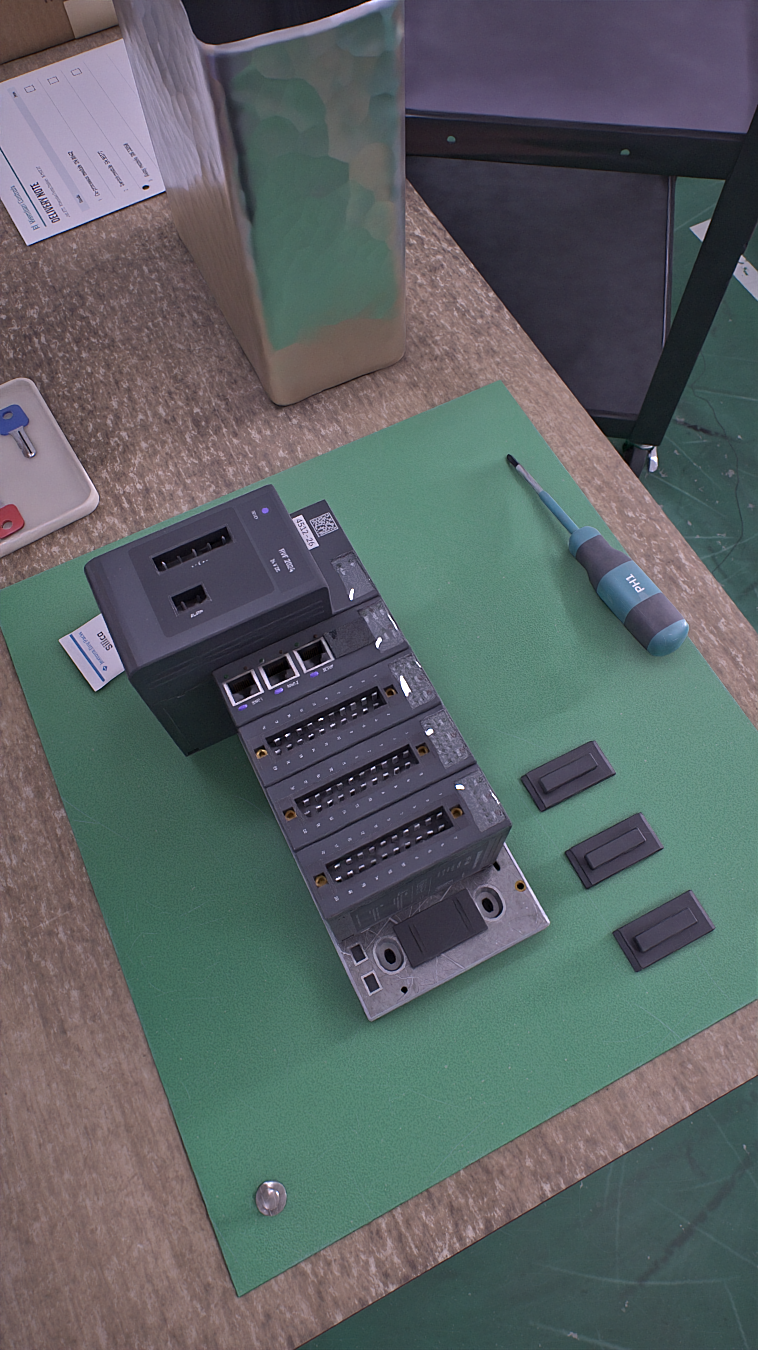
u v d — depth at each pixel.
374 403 0.605
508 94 1.032
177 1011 0.444
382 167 0.472
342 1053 0.434
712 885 0.461
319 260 0.508
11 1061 0.439
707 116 1.004
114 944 0.459
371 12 0.399
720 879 0.462
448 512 0.563
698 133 0.981
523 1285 1.106
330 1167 0.414
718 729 0.497
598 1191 1.145
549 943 0.452
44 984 0.454
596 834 0.470
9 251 0.679
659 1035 0.432
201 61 0.397
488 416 0.594
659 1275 1.105
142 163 0.713
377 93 0.434
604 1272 1.109
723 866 0.465
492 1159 0.414
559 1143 0.416
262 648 0.411
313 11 0.493
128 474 0.587
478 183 1.662
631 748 0.494
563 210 1.625
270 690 0.401
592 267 1.563
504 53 1.064
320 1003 0.444
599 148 1.010
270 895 0.467
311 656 0.422
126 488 0.582
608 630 0.525
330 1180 0.411
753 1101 1.182
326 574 0.426
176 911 0.465
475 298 0.642
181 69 0.458
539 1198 0.407
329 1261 0.400
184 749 0.469
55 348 0.636
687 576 0.540
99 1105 0.430
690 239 1.852
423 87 1.042
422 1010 0.441
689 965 0.445
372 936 0.438
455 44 1.074
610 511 0.562
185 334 0.637
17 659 0.530
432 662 0.520
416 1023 0.438
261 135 0.427
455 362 0.618
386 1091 0.426
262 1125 0.422
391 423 0.597
